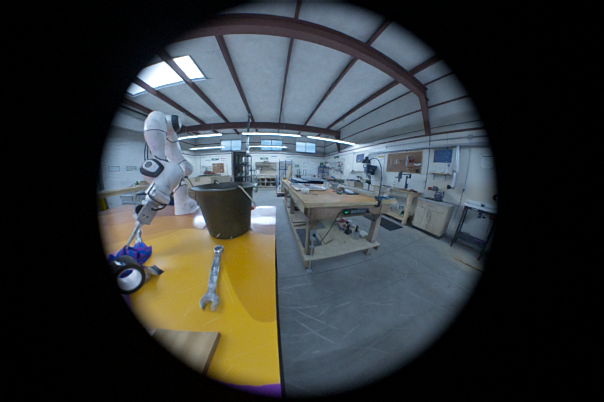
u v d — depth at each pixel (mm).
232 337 132
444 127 1513
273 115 4851
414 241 1678
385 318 622
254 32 909
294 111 4481
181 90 2131
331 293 954
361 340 504
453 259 1003
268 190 6917
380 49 1217
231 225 448
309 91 3052
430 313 516
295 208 2901
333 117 4799
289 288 1018
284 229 2296
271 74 2308
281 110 4142
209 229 437
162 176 313
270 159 7947
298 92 3133
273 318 183
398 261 1271
